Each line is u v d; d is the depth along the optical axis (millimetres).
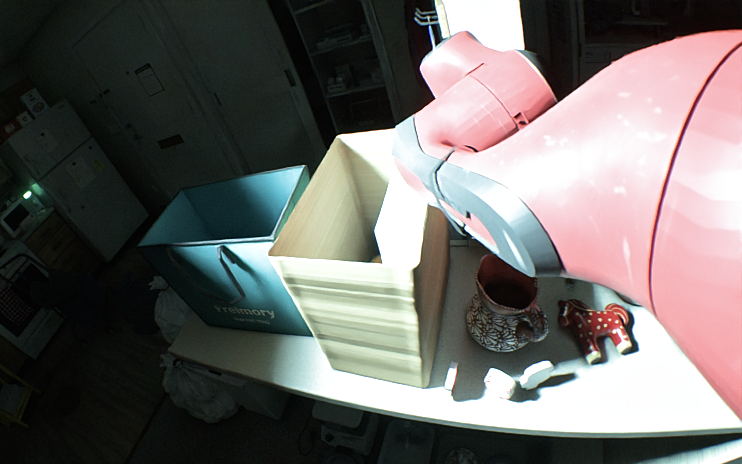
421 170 233
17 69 2896
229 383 1216
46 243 2802
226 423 1560
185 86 2383
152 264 698
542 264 119
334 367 595
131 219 3473
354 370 569
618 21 1035
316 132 2292
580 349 398
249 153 2702
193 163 3026
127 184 3754
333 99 2439
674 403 236
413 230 408
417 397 496
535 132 114
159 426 1691
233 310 720
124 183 3390
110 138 3249
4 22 1769
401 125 291
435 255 432
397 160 297
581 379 366
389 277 340
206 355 768
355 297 396
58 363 2518
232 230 830
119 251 3433
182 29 2065
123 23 2147
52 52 2624
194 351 793
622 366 333
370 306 395
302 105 2176
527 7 1106
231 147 2687
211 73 2263
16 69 2887
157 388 1911
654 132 52
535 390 401
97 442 1748
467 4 357
